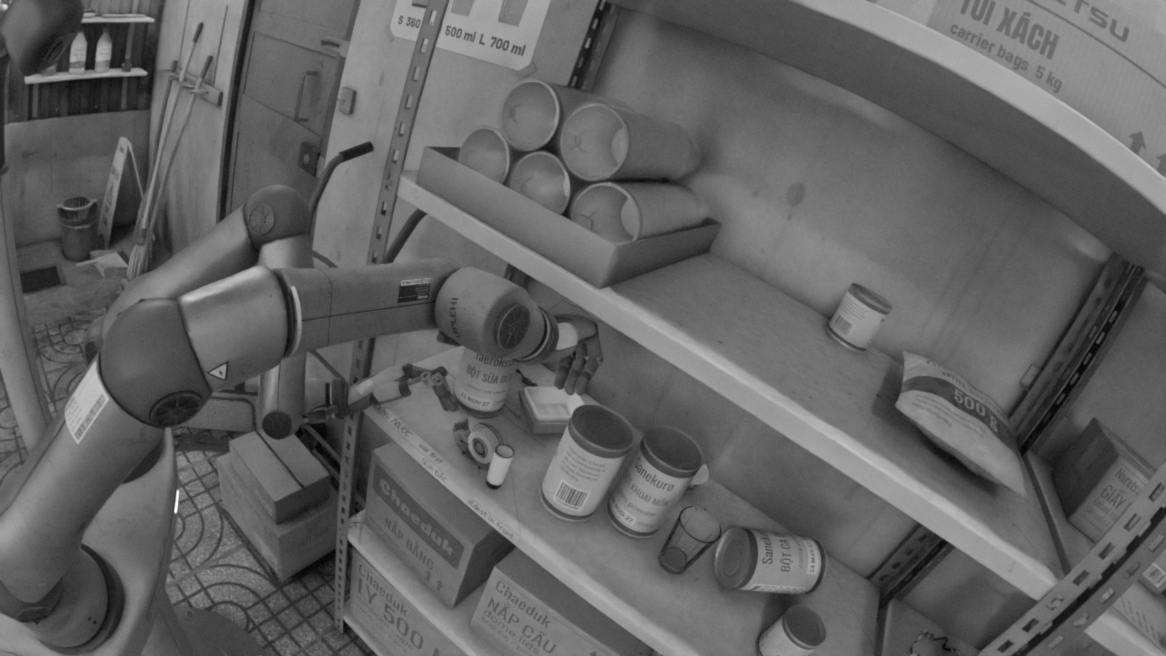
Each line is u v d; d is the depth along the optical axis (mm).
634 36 910
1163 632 342
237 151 1861
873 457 480
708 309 663
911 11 651
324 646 1261
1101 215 433
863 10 369
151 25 2060
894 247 778
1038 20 331
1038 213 631
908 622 823
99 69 1858
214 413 1684
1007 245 673
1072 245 610
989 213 678
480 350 480
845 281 837
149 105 2340
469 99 1144
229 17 1661
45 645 382
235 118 1812
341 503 1044
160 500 654
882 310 707
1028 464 651
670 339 555
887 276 796
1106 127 320
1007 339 705
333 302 406
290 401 680
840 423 519
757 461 1006
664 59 895
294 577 1396
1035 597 392
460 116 1170
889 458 490
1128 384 589
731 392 533
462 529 923
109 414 286
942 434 492
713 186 917
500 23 1046
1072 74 327
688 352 548
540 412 998
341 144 1423
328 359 1728
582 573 738
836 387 598
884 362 759
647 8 782
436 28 604
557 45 996
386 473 995
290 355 386
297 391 688
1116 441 510
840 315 748
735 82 842
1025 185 594
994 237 682
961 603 827
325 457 1854
